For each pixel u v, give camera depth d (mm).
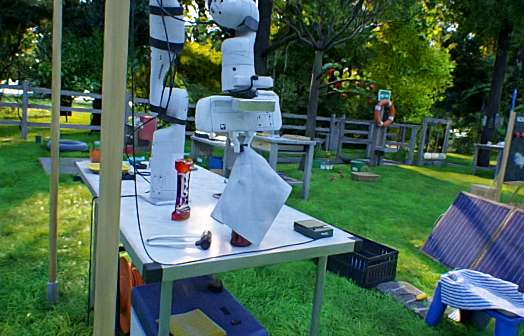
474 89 19679
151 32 1006
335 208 4118
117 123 542
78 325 1595
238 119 814
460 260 2670
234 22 795
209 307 1135
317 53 6470
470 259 2607
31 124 7515
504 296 1781
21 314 1635
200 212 1059
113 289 584
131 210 1014
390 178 6832
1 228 2603
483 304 1670
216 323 1054
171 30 993
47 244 2376
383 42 17178
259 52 9945
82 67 8834
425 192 5892
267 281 2207
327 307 1936
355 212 4170
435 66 17637
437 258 2852
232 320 1077
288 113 11251
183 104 1089
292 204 4192
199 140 6419
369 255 2603
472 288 1832
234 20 789
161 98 1030
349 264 2346
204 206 1127
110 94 532
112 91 532
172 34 999
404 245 3153
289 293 2095
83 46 8726
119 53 528
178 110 1081
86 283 1935
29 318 1632
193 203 1149
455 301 1797
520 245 2364
